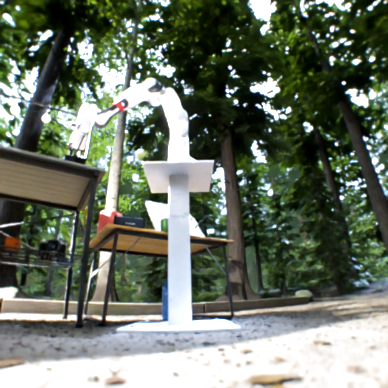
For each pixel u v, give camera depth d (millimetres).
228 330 870
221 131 6941
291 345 515
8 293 2666
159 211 1874
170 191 1284
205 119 5938
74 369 355
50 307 1823
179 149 1381
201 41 7357
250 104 8052
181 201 1263
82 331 847
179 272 1123
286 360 389
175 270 1126
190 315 1047
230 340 648
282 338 620
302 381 282
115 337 727
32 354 443
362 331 605
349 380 273
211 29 6983
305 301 3314
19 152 1060
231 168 6377
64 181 1334
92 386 283
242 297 4900
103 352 493
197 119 5664
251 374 326
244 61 5769
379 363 329
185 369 368
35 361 393
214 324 1025
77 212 1675
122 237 1395
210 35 6699
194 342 638
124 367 378
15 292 2713
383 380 268
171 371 357
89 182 1322
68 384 287
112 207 4094
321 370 318
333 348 445
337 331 647
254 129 6909
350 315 1060
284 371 329
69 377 315
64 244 1148
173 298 1076
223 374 334
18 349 483
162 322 1199
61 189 1422
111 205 4104
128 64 5545
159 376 331
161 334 820
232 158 6517
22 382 291
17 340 588
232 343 598
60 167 1164
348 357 372
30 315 1527
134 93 1597
